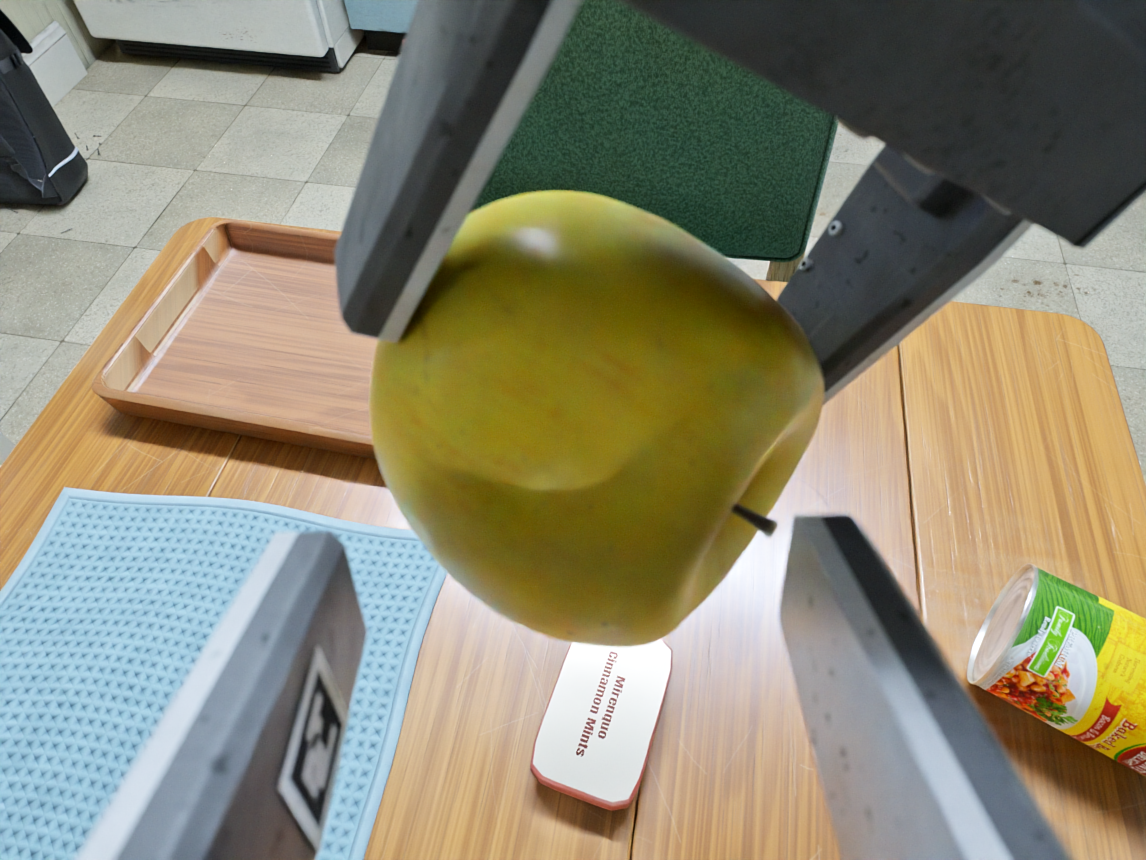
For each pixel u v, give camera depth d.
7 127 1.769
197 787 0.066
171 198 1.941
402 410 0.120
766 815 0.416
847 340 0.147
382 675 0.461
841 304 0.149
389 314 0.115
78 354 1.632
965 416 0.573
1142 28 0.094
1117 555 0.504
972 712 0.071
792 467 0.144
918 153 0.096
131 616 0.486
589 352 0.109
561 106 0.825
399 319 0.117
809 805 0.419
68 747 0.440
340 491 0.540
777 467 0.140
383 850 0.408
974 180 0.102
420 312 0.120
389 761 0.433
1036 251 1.790
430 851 0.407
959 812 0.061
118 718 0.449
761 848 0.407
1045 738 0.438
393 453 0.125
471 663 0.467
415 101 0.100
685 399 0.106
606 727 0.422
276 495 0.539
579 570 0.110
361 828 0.413
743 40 0.080
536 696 0.455
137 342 0.590
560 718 0.425
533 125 0.844
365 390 0.583
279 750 0.078
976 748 0.067
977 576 0.497
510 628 0.479
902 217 0.140
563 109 0.827
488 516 0.113
